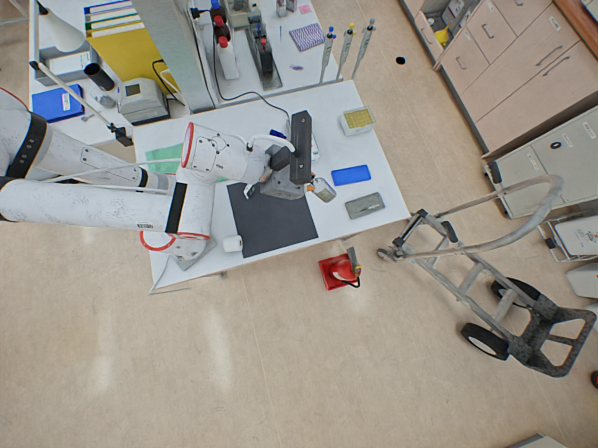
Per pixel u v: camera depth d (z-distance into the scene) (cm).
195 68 84.3
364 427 141.1
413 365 150.1
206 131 36.3
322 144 100.6
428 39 202.4
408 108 198.9
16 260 161.0
